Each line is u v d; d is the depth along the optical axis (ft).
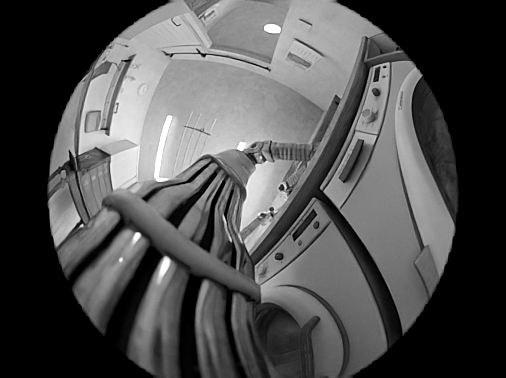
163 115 4.852
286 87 4.496
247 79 4.331
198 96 4.627
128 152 3.527
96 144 1.745
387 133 0.425
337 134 0.992
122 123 3.004
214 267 0.339
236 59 3.036
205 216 0.525
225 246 0.475
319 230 0.929
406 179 0.245
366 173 0.630
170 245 0.267
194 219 0.432
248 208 7.566
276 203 6.844
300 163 3.751
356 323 0.195
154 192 0.404
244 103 4.977
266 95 4.769
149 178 6.583
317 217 1.021
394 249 0.262
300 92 4.409
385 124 0.431
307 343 0.204
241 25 2.098
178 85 4.100
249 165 1.968
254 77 4.274
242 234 2.172
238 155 1.903
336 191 0.905
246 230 2.232
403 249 0.204
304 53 1.559
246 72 4.116
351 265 0.497
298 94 4.637
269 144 1.887
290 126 5.484
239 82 4.408
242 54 2.710
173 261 0.257
